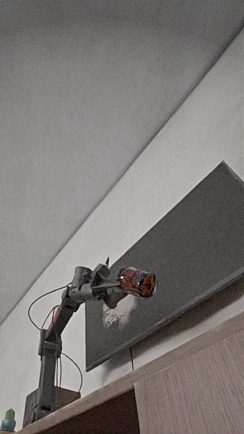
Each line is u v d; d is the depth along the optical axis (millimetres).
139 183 1662
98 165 1883
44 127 1683
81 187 2008
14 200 2068
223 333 241
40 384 896
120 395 327
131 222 1546
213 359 225
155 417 250
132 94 1566
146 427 254
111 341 1083
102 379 1193
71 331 1636
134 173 1787
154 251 1080
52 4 1283
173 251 980
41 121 1657
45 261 2582
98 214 2042
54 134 1716
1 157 1814
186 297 840
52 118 1646
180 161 1364
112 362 1181
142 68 1477
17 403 1905
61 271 2231
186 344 271
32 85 1517
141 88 1546
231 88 1245
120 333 1054
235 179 861
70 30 1353
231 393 201
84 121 1665
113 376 1137
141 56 1439
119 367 1128
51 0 1272
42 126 1678
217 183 925
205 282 800
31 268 2647
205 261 832
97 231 1922
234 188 849
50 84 1516
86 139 1747
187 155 1332
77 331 1571
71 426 433
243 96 1148
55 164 1866
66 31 1355
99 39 1382
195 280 836
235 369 206
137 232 1444
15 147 1768
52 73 1479
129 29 1358
